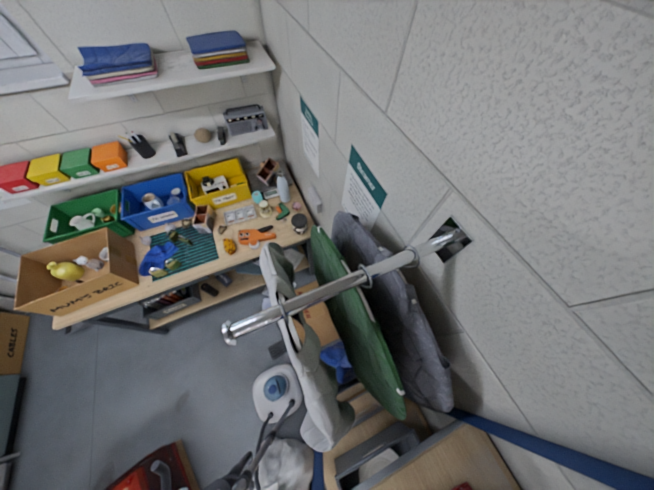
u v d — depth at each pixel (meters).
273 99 1.353
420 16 0.319
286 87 1.060
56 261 1.177
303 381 0.392
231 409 1.636
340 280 0.355
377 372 0.497
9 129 0.992
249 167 1.688
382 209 0.614
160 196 1.508
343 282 0.352
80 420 1.578
